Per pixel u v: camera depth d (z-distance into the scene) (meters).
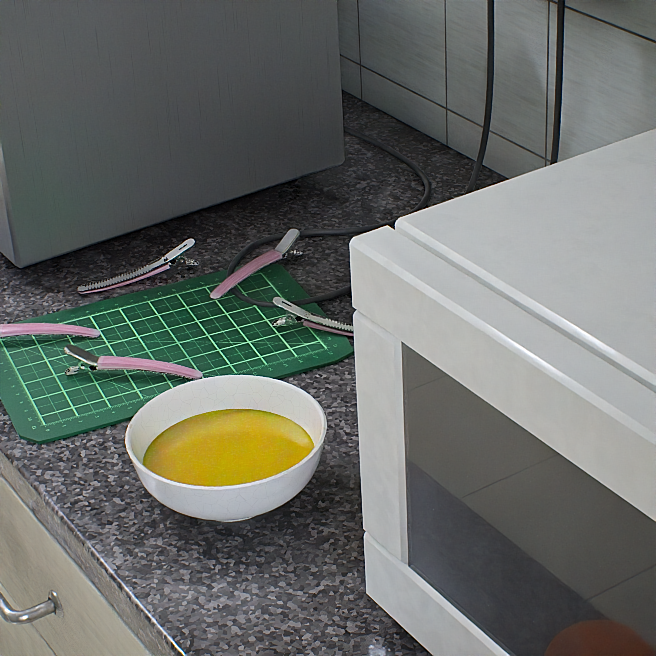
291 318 1.286
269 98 1.442
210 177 1.442
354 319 0.888
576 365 0.744
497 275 0.817
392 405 0.883
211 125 1.419
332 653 0.970
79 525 1.091
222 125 1.426
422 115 1.610
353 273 0.872
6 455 1.170
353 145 1.603
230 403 1.146
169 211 1.432
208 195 1.449
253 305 1.332
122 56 1.342
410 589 0.936
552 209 0.877
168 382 1.236
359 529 1.072
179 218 1.483
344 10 1.671
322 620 0.996
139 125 1.379
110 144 1.370
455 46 1.523
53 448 1.172
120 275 1.382
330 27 1.447
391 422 0.890
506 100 1.481
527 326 0.776
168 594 1.024
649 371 0.733
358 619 0.995
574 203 0.882
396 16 1.592
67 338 1.301
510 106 1.479
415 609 0.939
